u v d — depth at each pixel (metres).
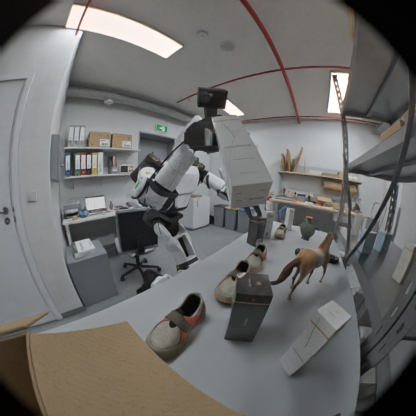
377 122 1.025
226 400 0.094
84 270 1.026
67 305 0.858
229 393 0.105
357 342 0.106
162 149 3.218
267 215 0.651
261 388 0.104
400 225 0.855
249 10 0.337
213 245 2.666
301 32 0.422
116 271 1.707
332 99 1.200
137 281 1.575
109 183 2.178
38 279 0.663
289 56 0.804
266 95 1.771
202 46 0.912
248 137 0.146
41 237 0.703
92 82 1.235
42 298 0.678
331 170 2.065
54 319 0.734
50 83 0.452
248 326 0.184
